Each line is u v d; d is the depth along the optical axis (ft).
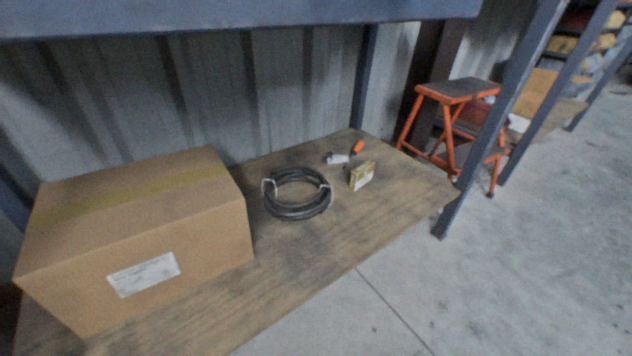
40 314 1.638
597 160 5.081
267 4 0.599
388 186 2.842
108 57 2.044
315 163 3.139
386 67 3.996
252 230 2.260
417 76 4.335
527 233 3.450
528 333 2.434
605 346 2.373
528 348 2.331
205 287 1.828
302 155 3.271
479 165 2.612
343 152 3.373
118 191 1.641
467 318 2.521
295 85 3.212
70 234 1.361
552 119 4.835
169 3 0.494
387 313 2.525
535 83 5.346
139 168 1.845
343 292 2.677
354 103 3.756
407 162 3.249
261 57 2.687
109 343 1.527
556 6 1.798
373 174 3.010
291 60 3.012
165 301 1.737
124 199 1.586
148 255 1.478
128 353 1.491
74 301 1.372
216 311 1.700
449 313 2.552
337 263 2.032
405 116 4.788
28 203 2.026
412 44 4.133
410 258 3.049
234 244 1.826
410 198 2.697
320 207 2.306
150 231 1.404
